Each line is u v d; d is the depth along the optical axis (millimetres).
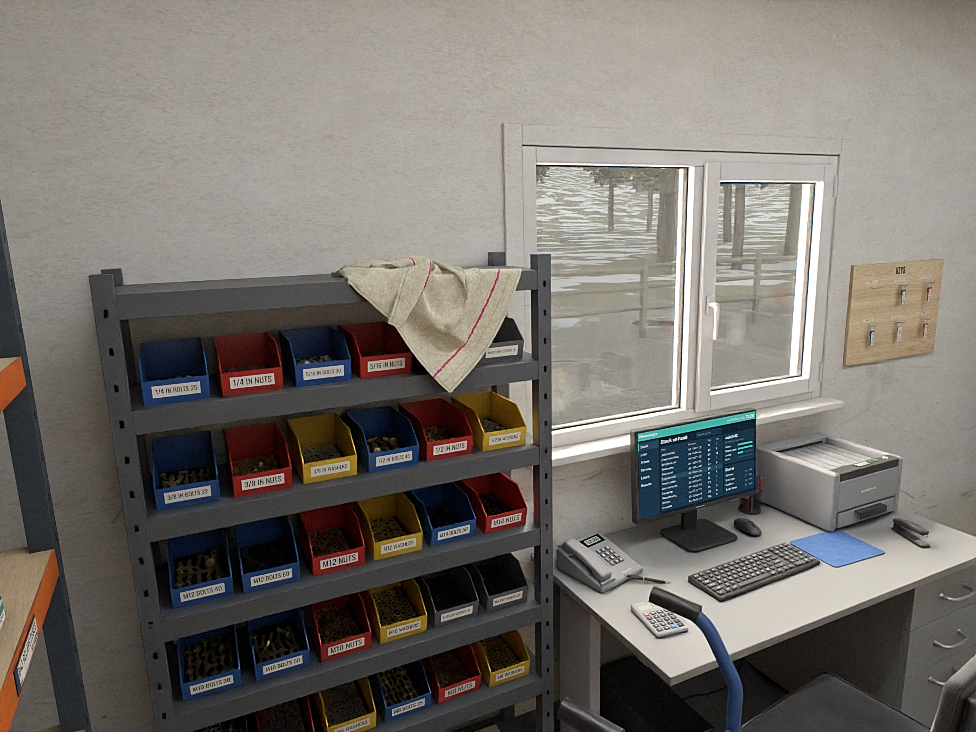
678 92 2183
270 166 1682
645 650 1700
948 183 2879
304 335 1722
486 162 1933
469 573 1877
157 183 1580
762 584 1979
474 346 1658
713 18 2193
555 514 2265
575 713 912
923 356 3017
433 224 1896
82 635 1681
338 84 1718
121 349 1320
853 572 2047
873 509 2331
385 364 1606
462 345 1650
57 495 1602
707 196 2278
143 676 1764
